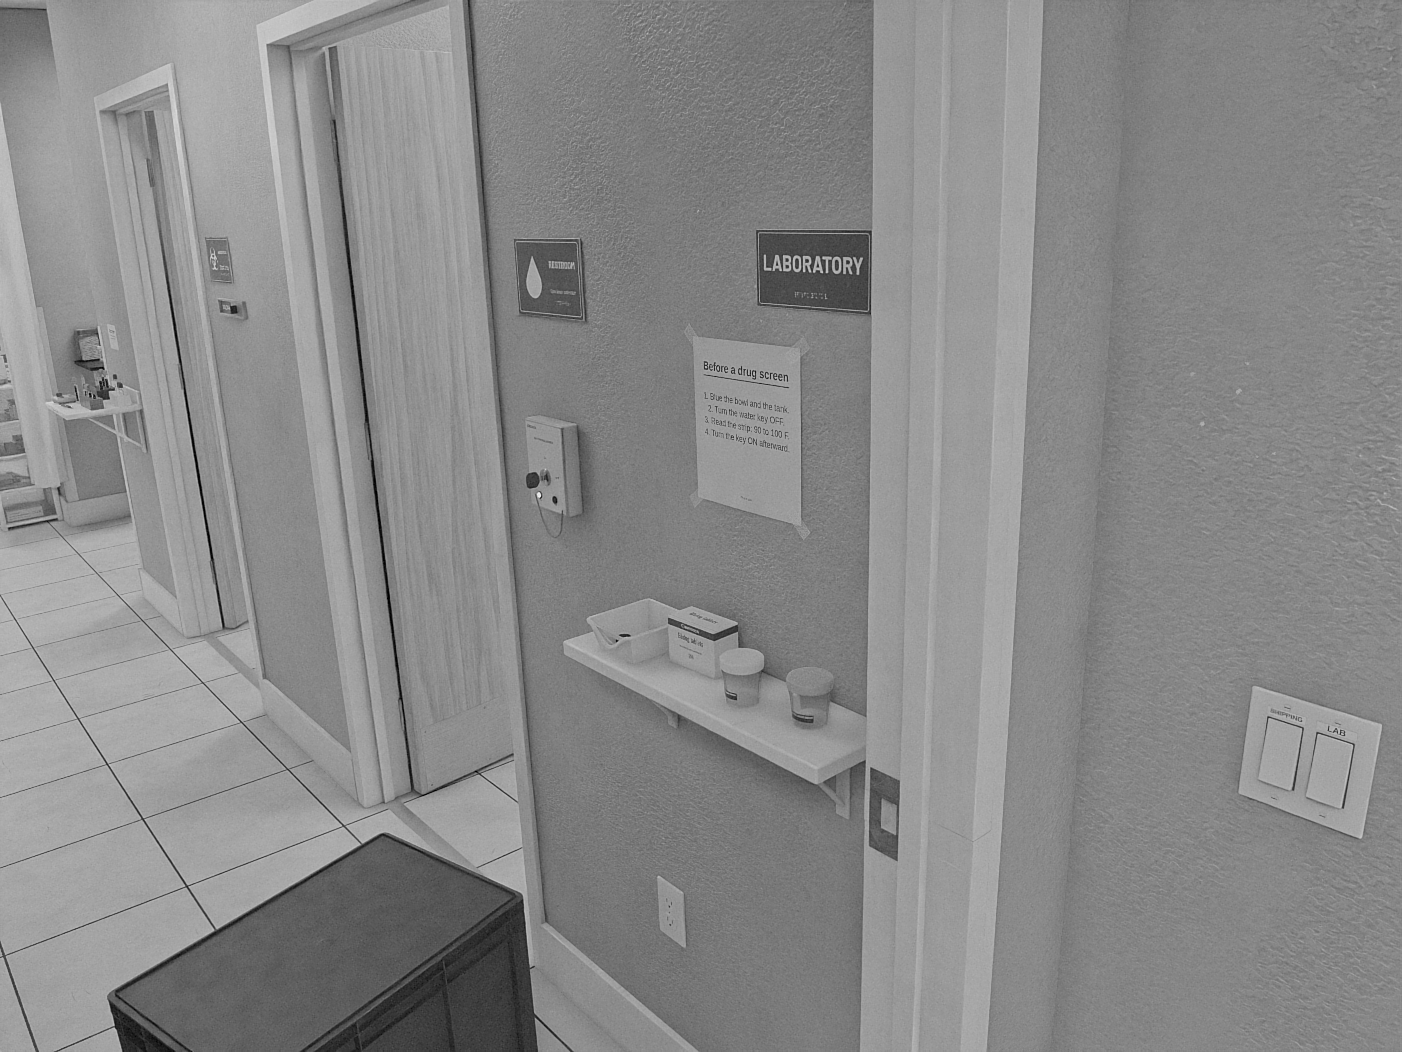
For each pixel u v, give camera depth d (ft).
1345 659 3.189
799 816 5.330
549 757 7.211
